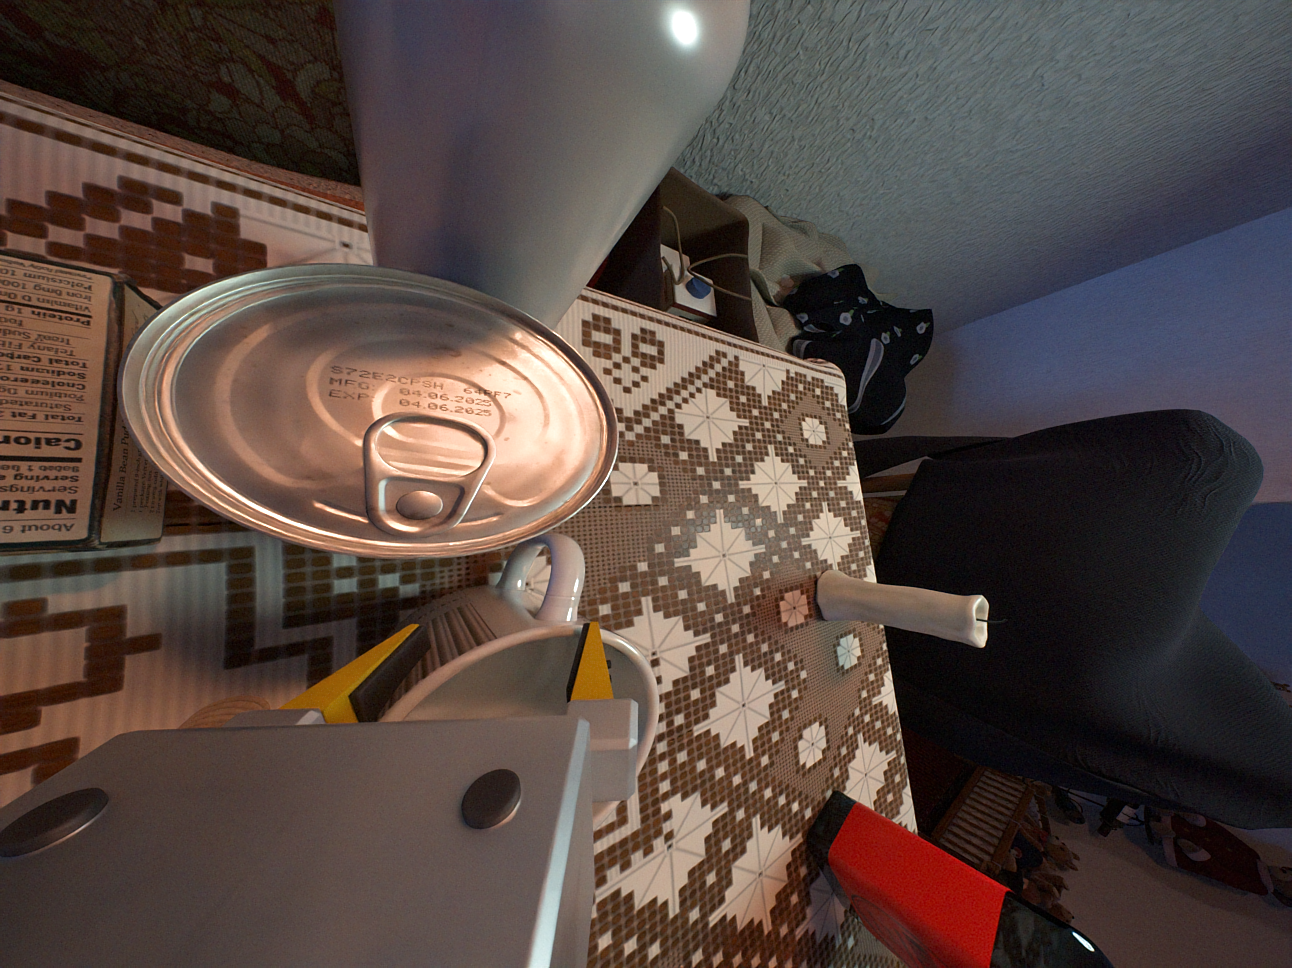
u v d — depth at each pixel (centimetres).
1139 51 43.0
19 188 11.9
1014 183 60.4
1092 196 64.0
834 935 27.9
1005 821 158.7
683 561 25.1
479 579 17.9
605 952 18.6
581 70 5.1
